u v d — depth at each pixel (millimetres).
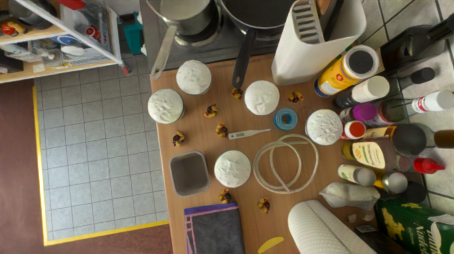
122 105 1373
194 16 393
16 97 1379
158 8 450
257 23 458
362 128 380
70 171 1331
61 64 1243
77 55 1196
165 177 450
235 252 414
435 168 312
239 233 419
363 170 366
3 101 1376
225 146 456
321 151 455
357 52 325
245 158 387
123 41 1417
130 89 1384
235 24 448
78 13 1136
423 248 325
